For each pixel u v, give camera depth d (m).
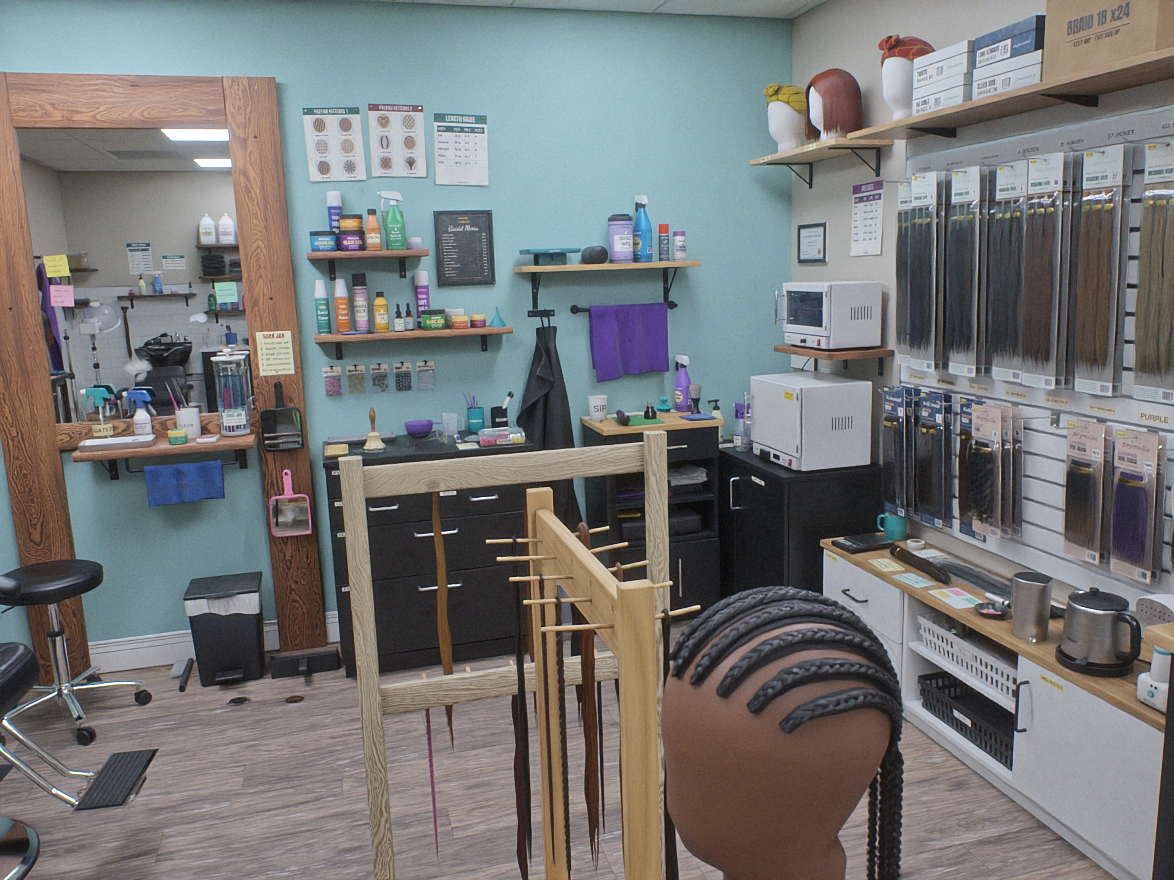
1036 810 2.595
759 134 4.161
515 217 3.924
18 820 2.717
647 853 1.105
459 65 3.759
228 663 3.611
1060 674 2.395
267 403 3.729
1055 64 2.376
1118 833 2.256
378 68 3.677
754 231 4.232
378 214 3.770
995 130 2.925
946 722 2.963
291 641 3.915
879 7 3.490
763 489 3.734
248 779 2.933
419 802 2.774
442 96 3.761
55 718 3.389
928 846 2.487
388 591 3.573
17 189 3.367
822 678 0.660
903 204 3.327
